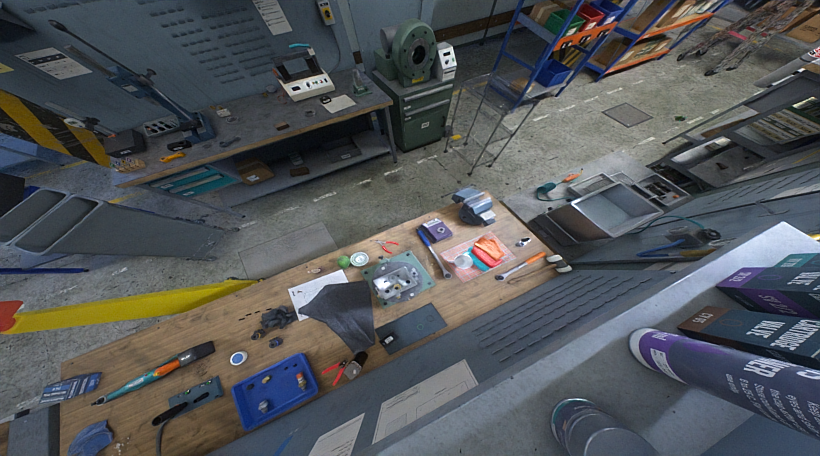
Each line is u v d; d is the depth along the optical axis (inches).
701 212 32.52
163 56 42.93
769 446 6.93
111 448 25.59
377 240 36.02
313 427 20.53
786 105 41.39
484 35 117.23
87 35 36.72
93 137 52.18
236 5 40.63
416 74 56.72
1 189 47.35
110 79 35.58
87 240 42.21
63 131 48.74
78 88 42.16
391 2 50.34
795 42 99.36
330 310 31.07
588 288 23.96
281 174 77.45
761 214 23.19
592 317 18.19
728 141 60.05
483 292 32.14
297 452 17.73
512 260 34.12
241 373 28.51
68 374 28.99
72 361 29.65
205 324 31.24
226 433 25.91
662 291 9.72
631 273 22.97
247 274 68.76
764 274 9.01
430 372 21.04
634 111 96.06
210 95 52.66
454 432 7.82
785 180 30.20
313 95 54.74
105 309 34.07
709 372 6.39
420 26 45.79
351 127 82.13
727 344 7.70
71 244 40.51
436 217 37.79
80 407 27.39
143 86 39.14
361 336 29.25
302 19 46.52
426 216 37.93
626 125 92.50
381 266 30.73
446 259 34.33
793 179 29.22
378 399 20.35
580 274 29.25
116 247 46.81
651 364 8.02
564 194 43.51
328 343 29.77
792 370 5.35
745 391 5.68
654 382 8.29
